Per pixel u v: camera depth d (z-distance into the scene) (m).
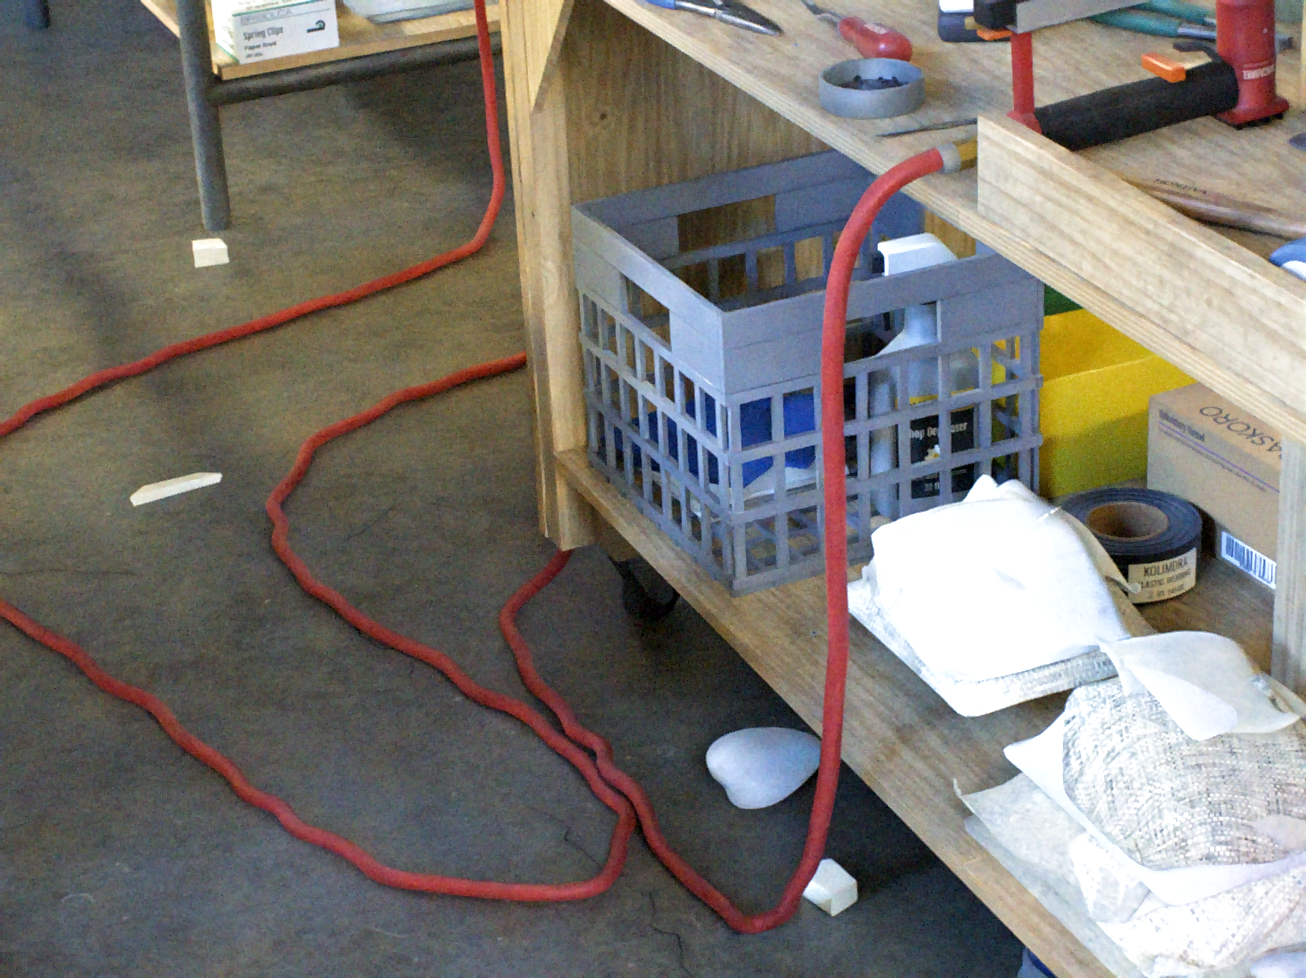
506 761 2.872
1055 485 2.832
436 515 3.365
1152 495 2.716
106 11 5.245
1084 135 2.095
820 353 2.620
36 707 3.014
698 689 2.979
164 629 3.151
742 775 2.750
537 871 2.696
